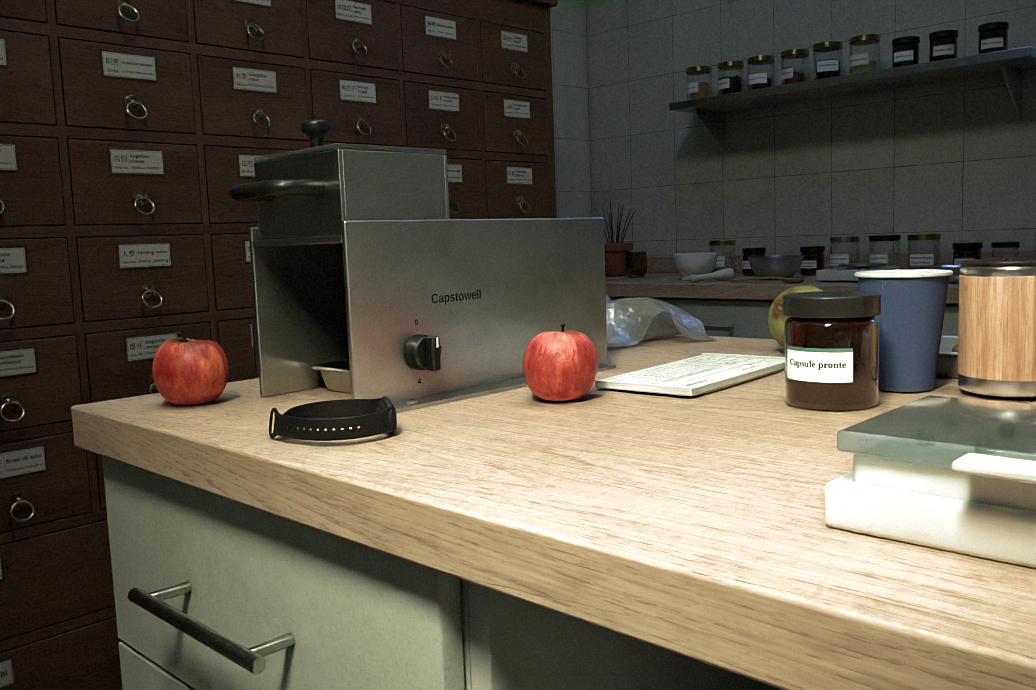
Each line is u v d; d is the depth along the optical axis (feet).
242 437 2.251
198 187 6.379
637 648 2.116
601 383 2.738
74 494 5.876
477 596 1.771
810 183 9.707
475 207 8.295
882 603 1.118
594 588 1.377
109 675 6.096
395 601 1.850
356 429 2.112
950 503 1.276
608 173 11.570
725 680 2.411
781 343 3.387
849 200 9.431
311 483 1.902
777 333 3.364
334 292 3.018
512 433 2.181
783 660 1.163
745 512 1.500
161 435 2.388
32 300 5.638
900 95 8.964
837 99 9.408
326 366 2.962
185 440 2.292
